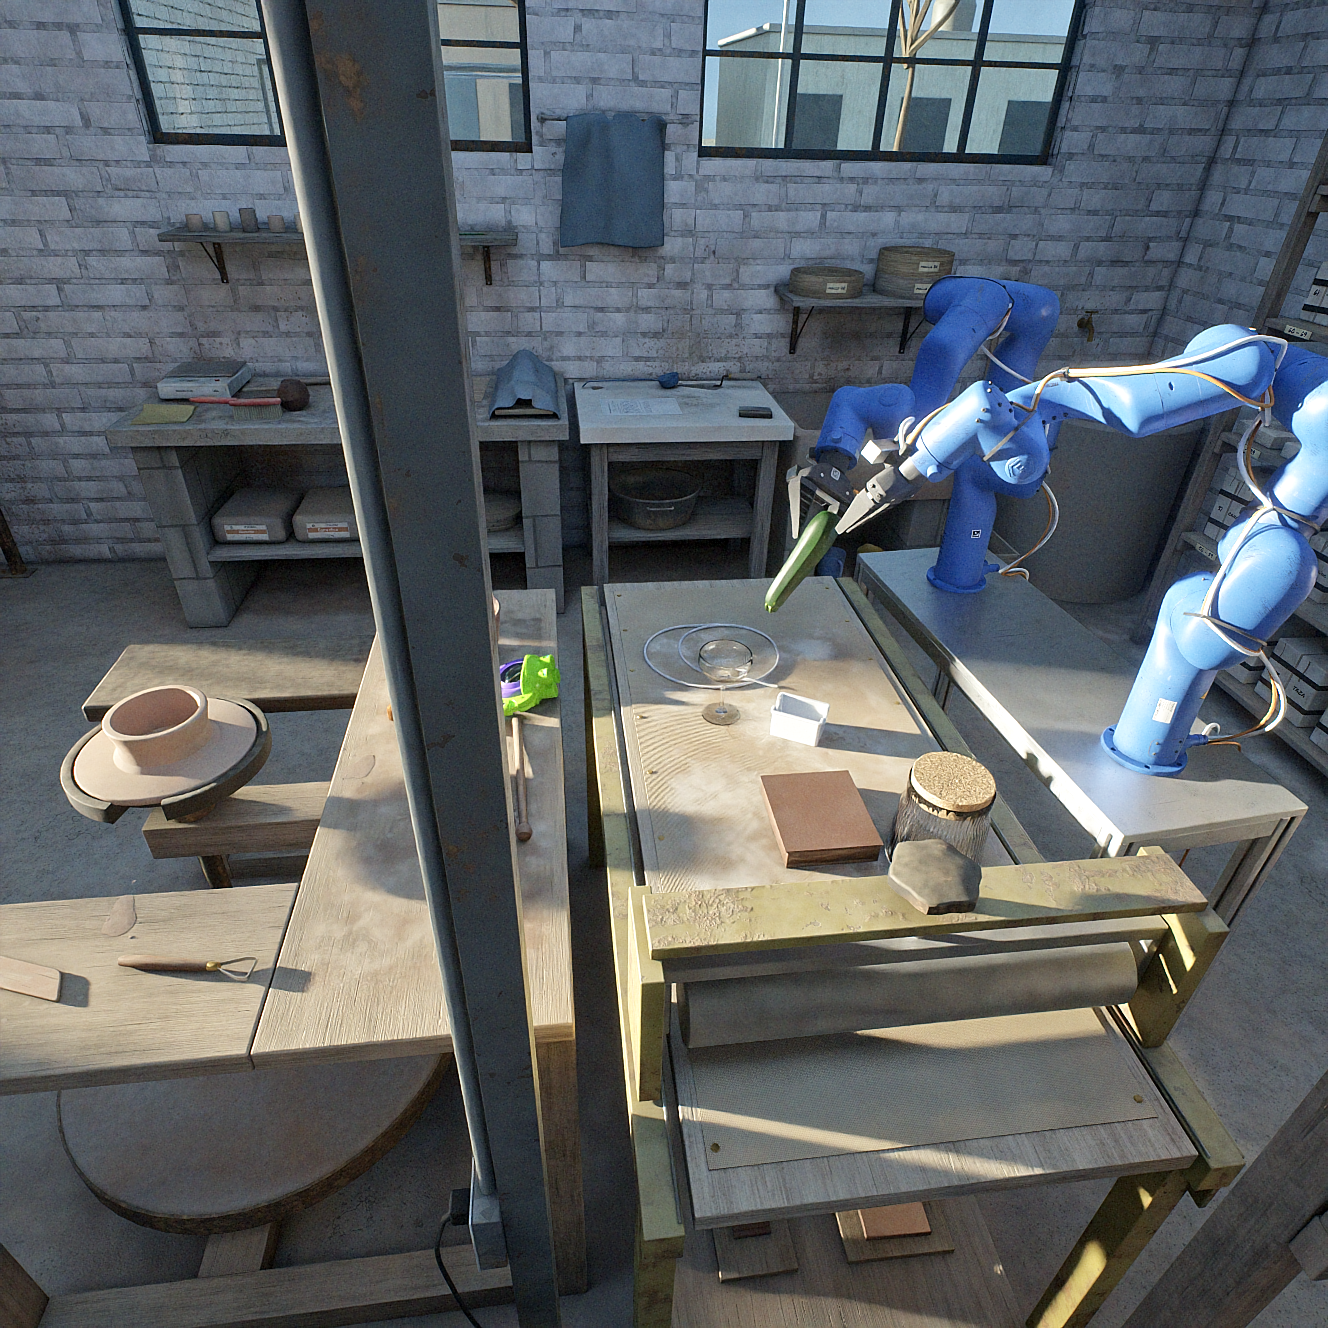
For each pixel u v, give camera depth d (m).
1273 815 1.259
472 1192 0.940
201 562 3.070
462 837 0.618
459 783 0.590
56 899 2.116
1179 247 3.483
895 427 1.421
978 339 1.442
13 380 3.219
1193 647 1.147
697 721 1.443
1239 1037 1.879
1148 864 0.911
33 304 3.089
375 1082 1.536
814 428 3.662
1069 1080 0.919
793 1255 1.290
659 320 3.388
